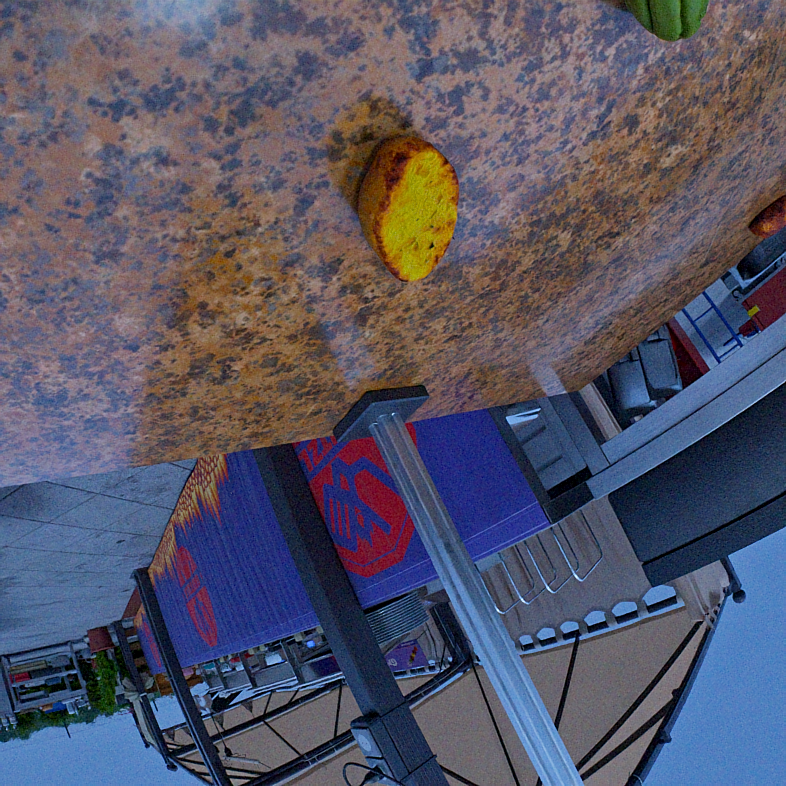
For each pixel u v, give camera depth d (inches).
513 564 167.47
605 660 122.35
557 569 152.04
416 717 145.39
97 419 8.30
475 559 33.13
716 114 7.84
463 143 6.45
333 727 214.70
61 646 226.56
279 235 6.61
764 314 146.56
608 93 6.42
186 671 173.43
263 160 5.30
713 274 18.83
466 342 13.20
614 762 71.22
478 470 32.44
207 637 88.98
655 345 36.00
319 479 47.72
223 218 5.83
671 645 106.04
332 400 12.67
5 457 7.65
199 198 5.34
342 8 3.88
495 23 4.65
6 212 3.94
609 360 23.77
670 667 100.52
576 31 5.07
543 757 10.03
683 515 25.22
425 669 201.25
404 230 6.28
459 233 8.51
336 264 7.81
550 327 15.16
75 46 2.94
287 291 7.86
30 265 4.72
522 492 29.79
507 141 6.74
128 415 8.74
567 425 31.24
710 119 7.95
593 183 8.70
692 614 83.36
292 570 54.15
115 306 6.16
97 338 6.50
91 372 7.08
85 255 5.12
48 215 4.33
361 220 6.15
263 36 3.83
